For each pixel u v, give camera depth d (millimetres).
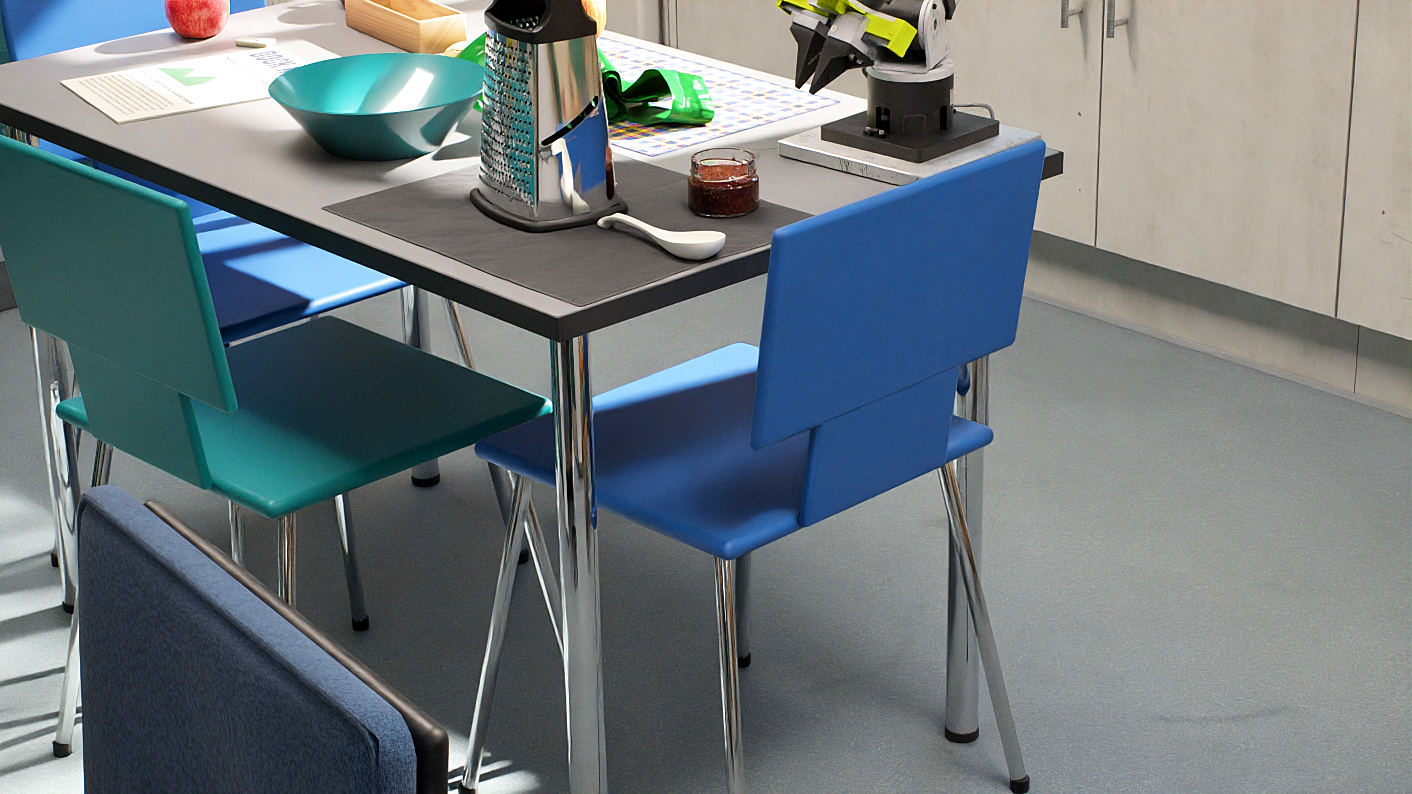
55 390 3515
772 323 2612
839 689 3395
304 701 1557
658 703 3372
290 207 2876
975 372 3086
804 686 3405
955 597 3196
